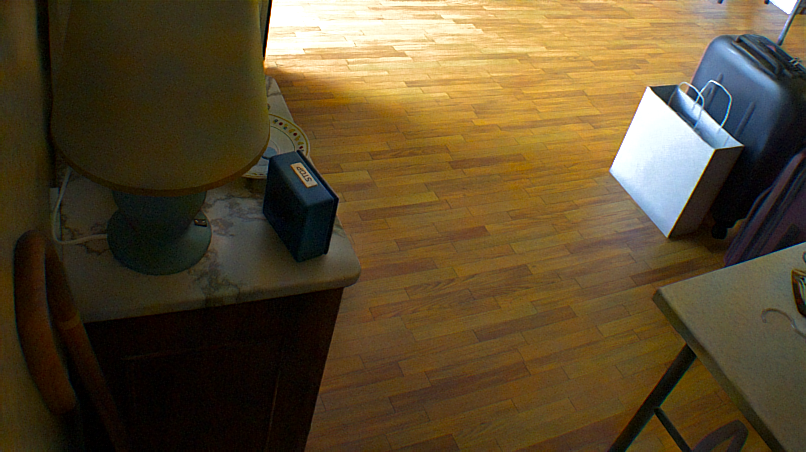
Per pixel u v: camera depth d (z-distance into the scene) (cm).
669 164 207.7
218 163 63.5
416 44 279.8
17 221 56.1
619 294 184.1
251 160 67.4
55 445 66.6
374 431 136.9
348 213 191.2
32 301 47.2
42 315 47.1
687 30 353.2
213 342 80.0
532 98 262.8
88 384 67.6
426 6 311.1
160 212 70.5
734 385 73.6
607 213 213.2
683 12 373.9
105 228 78.0
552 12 334.5
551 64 289.0
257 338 82.4
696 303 83.8
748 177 196.7
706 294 85.5
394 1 308.8
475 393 149.5
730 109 203.0
